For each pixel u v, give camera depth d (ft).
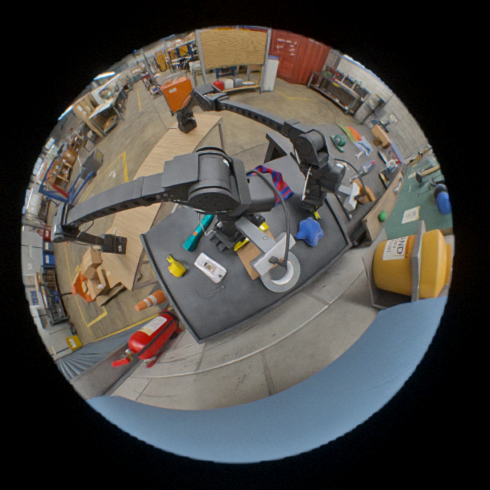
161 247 1.424
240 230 0.907
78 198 4.918
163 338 1.701
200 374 0.866
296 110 5.310
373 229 1.127
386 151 1.928
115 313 4.327
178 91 3.607
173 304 1.323
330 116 5.398
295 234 1.434
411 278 0.222
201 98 0.915
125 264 1.946
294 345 0.790
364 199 1.381
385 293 0.494
